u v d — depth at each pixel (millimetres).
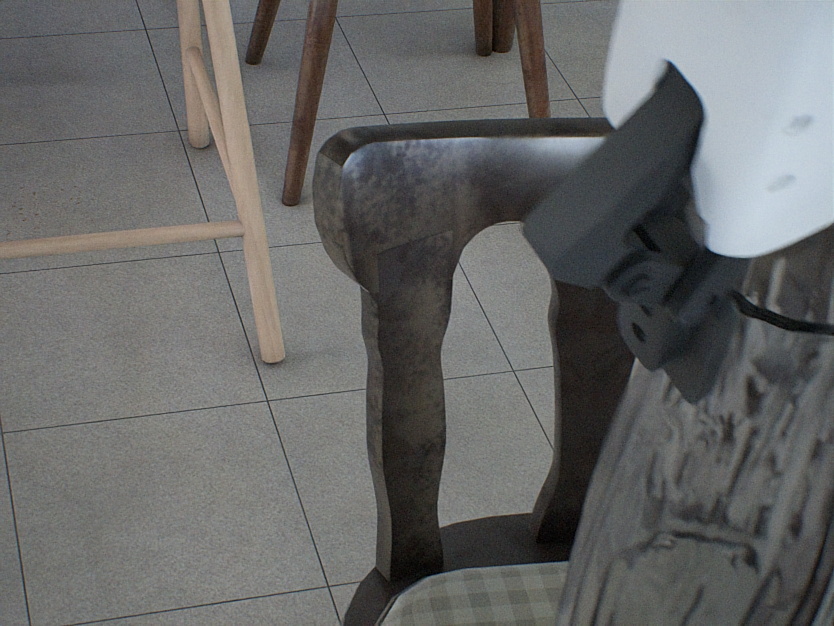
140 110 2804
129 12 3059
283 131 2786
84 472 2131
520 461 2206
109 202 2593
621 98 356
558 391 1376
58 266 2458
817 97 311
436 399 1330
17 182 2616
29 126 2742
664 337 398
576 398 1375
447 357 2361
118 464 2147
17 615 1942
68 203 2583
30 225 2531
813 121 317
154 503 2098
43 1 3067
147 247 2510
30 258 2468
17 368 2277
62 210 2567
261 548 2052
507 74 2985
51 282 2428
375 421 1315
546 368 2359
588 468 1408
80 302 2397
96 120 2770
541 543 1433
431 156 1231
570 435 1390
